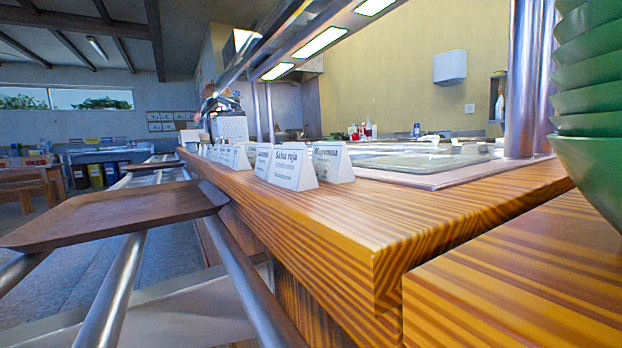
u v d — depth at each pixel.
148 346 0.294
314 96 4.717
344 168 0.326
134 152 6.702
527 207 0.238
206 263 1.609
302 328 0.318
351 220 0.186
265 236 0.368
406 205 0.214
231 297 0.340
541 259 0.118
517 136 0.384
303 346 0.174
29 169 4.001
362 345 0.185
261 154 0.431
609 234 0.138
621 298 0.089
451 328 0.098
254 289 0.240
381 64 3.197
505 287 0.099
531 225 0.156
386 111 3.224
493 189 0.247
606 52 0.093
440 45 2.503
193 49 5.375
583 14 0.100
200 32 4.564
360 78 3.566
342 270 0.162
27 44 4.601
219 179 0.568
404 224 0.171
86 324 0.209
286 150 0.330
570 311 0.085
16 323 1.405
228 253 0.324
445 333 0.101
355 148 0.857
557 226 0.153
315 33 0.840
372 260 0.135
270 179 0.358
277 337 0.182
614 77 0.090
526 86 0.370
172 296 0.290
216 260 1.149
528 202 0.238
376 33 3.204
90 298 1.597
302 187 0.295
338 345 0.241
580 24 0.103
